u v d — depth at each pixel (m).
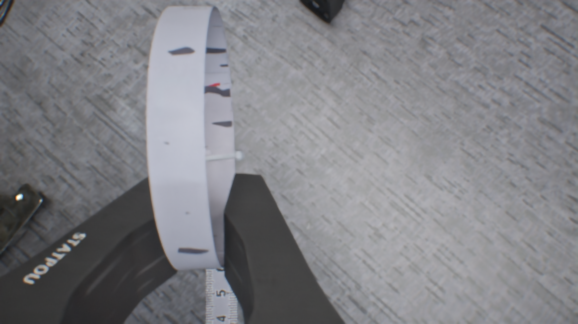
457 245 0.233
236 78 0.267
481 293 0.227
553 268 0.225
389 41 0.259
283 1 0.272
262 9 0.273
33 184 0.272
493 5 0.254
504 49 0.249
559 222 0.229
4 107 0.284
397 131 0.248
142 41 0.280
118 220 0.105
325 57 0.262
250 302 0.095
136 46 0.280
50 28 0.291
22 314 0.079
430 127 0.246
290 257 0.098
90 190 0.266
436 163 0.242
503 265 0.228
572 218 0.228
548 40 0.246
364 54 0.259
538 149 0.236
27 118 0.281
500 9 0.253
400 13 0.261
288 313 0.084
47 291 0.084
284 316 0.083
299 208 0.247
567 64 0.243
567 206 0.229
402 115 0.250
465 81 0.248
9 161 0.277
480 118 0.243
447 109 0.247
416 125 0.247
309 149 0.253
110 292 0.099
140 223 0.105
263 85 0.264
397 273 0.234
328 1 0.236
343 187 0.246
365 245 0.239
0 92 0.287
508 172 0.236
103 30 0.285
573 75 0.241
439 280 0.231
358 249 0.239
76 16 0.290
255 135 0.259
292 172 0.252
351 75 0.258
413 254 0.235
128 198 0.113
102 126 0.273
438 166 0.242
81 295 0.088
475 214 0.235
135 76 0.276
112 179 0.266
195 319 0.244
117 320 0.105
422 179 0.242
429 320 0.228
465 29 0.254
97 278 0.093
